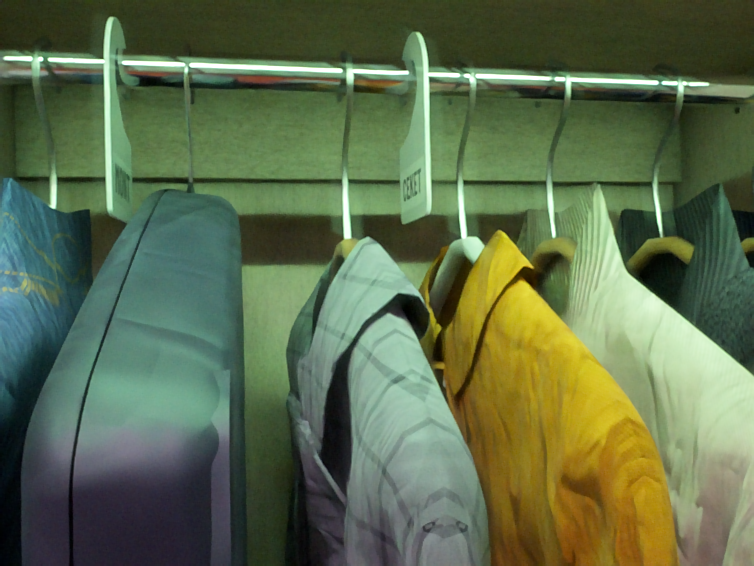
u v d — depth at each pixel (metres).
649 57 0.675
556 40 0.623
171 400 0.207
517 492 0.364
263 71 0.445
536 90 0.483
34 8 0.529
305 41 0.611
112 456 0.191
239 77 0.443
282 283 0.762
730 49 0.658
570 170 0.810
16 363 0.312
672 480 0.323
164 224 0.340
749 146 0.725
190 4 0.529
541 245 0.503
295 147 0.750
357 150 0.763
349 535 0.282
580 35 0.613
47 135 0.428
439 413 0.274
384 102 0.770
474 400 0.422
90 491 0.187
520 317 0.363
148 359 0.223
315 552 0.421
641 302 0.378
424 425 0.265
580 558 0.300
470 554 0.243
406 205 0.492
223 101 0.736
